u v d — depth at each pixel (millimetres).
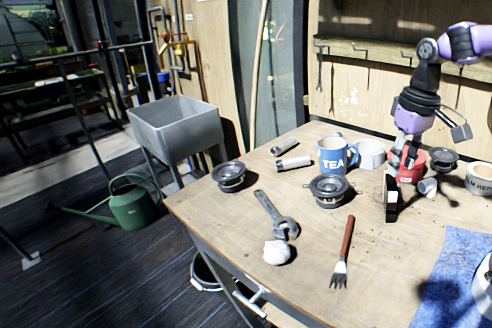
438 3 666
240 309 712
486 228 571
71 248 870
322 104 961
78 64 2223
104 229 1068
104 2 1934
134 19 4511
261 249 424
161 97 1678
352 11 760
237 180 543
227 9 934
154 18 1192
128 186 1153
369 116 909
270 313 815
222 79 1136
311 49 873
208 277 971
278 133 2682
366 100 885
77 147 1702
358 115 923
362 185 660
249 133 2591
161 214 1334
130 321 722
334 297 372
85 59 2562
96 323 644
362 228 524
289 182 622
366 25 766
